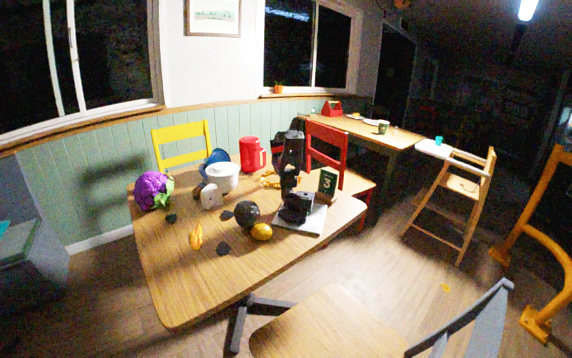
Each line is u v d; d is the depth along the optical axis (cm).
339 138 115.1
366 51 243.8
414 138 160.1
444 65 493.5
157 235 53.6
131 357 71.6
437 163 318.0
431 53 394.8
